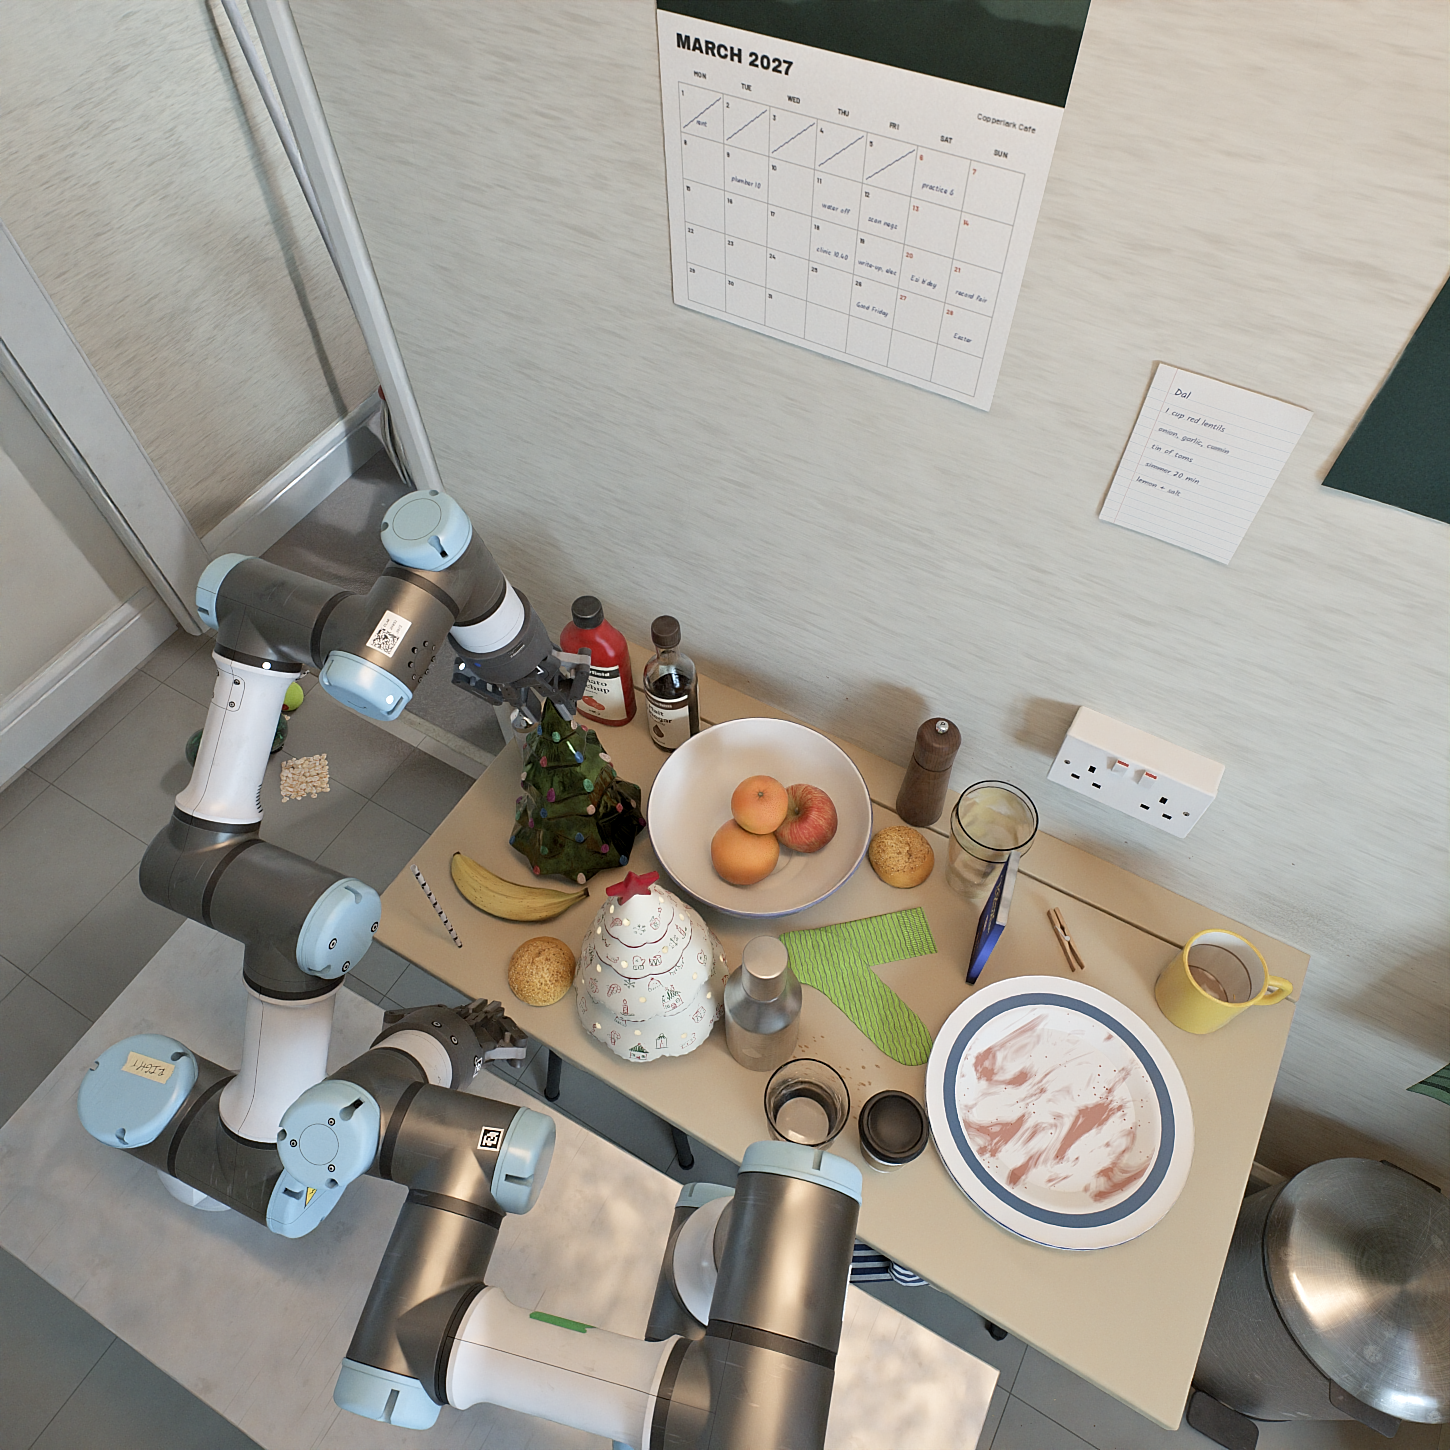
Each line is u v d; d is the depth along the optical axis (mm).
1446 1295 1184
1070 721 1044
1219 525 785
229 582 749
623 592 1302
